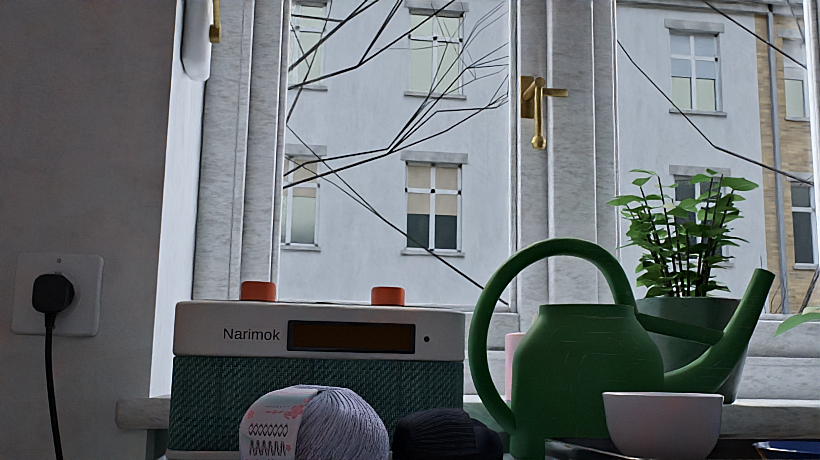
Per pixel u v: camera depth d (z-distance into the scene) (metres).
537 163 1.316
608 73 1.359
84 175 0.884
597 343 0.790
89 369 0.854
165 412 0.844
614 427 0.643
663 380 0.814
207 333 0.705
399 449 0.625
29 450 0.833
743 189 1.065
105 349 0.859
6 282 0.856
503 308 1.286
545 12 1.360
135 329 0.866
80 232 0.874
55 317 0.835
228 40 1.249
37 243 0.866
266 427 0.545
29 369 0.845
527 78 1.333
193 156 1.139
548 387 0.787
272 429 0.542
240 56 1.249
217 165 1.216
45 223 0.870
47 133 0.885
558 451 0.673
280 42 1.290
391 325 0.737
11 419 0.836
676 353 0.973
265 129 1.263
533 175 1.312
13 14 0.900
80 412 0.846
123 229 0.881
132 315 0.868
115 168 0.890
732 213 1.045
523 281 1.283
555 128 1.301
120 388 0.855
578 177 1.294
